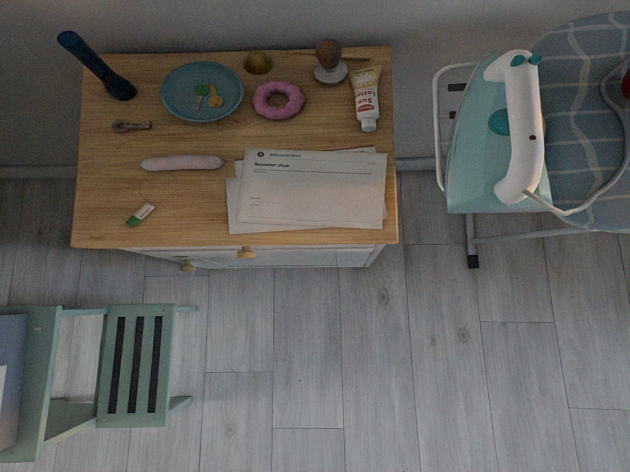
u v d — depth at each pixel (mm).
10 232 1582
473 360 1412
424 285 1465
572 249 1462
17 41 811
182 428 1422
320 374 1429
